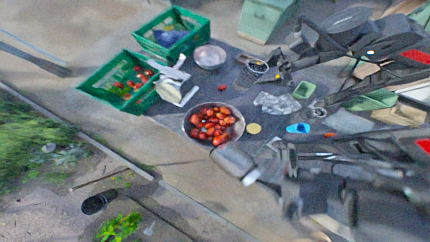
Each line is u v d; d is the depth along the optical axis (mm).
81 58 1760
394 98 571
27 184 1283
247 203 1232
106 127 1464
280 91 741
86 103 1555
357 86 447
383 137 268
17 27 1940
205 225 1179
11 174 1309
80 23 1961
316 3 2082
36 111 1519
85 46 1824
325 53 254
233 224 1182
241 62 777
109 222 1129
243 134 665
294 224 104
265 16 1430
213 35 1880
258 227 1173
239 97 727
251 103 716
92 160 1351
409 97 1450
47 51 1799
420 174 137
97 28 1929
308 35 1875
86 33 1899
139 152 1378
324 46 244
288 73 315
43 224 1184
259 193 1257
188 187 1275
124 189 1237
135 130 1452
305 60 283
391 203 122
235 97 727
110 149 1371
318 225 1177
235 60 784
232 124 659
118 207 1208
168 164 1341
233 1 2102
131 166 1301
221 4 2081
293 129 598
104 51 1796
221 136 554
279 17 1382
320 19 1972
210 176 1304
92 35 1887
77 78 1662
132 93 724
